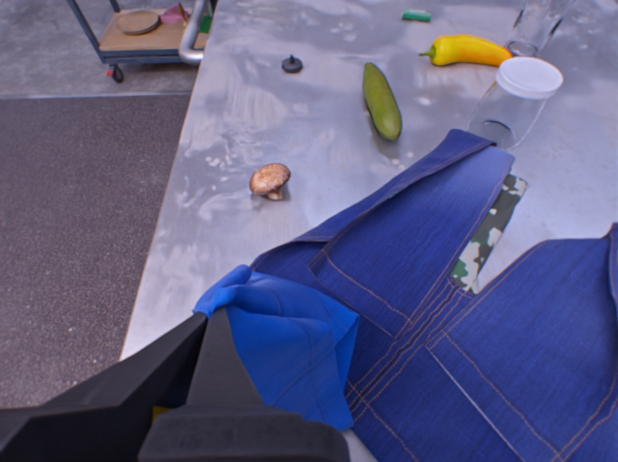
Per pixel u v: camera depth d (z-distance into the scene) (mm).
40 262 1345
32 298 1261
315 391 196
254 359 130
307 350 156
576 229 335
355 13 586
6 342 1173
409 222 327
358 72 490
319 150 404
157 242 339
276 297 162
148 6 2527
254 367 133
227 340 93
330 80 481
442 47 464
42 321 1212
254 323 128
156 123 1792
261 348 129
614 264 274
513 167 382
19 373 1116
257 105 454
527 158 389
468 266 310
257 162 396
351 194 366
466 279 304
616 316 270
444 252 308
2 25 2420
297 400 183
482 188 338
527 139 406
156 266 324
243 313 129
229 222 350
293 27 565
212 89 476
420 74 484
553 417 239
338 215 334
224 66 507
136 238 1396
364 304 285
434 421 244
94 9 2521
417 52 515
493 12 577
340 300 291
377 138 413
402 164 389
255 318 130
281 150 406
